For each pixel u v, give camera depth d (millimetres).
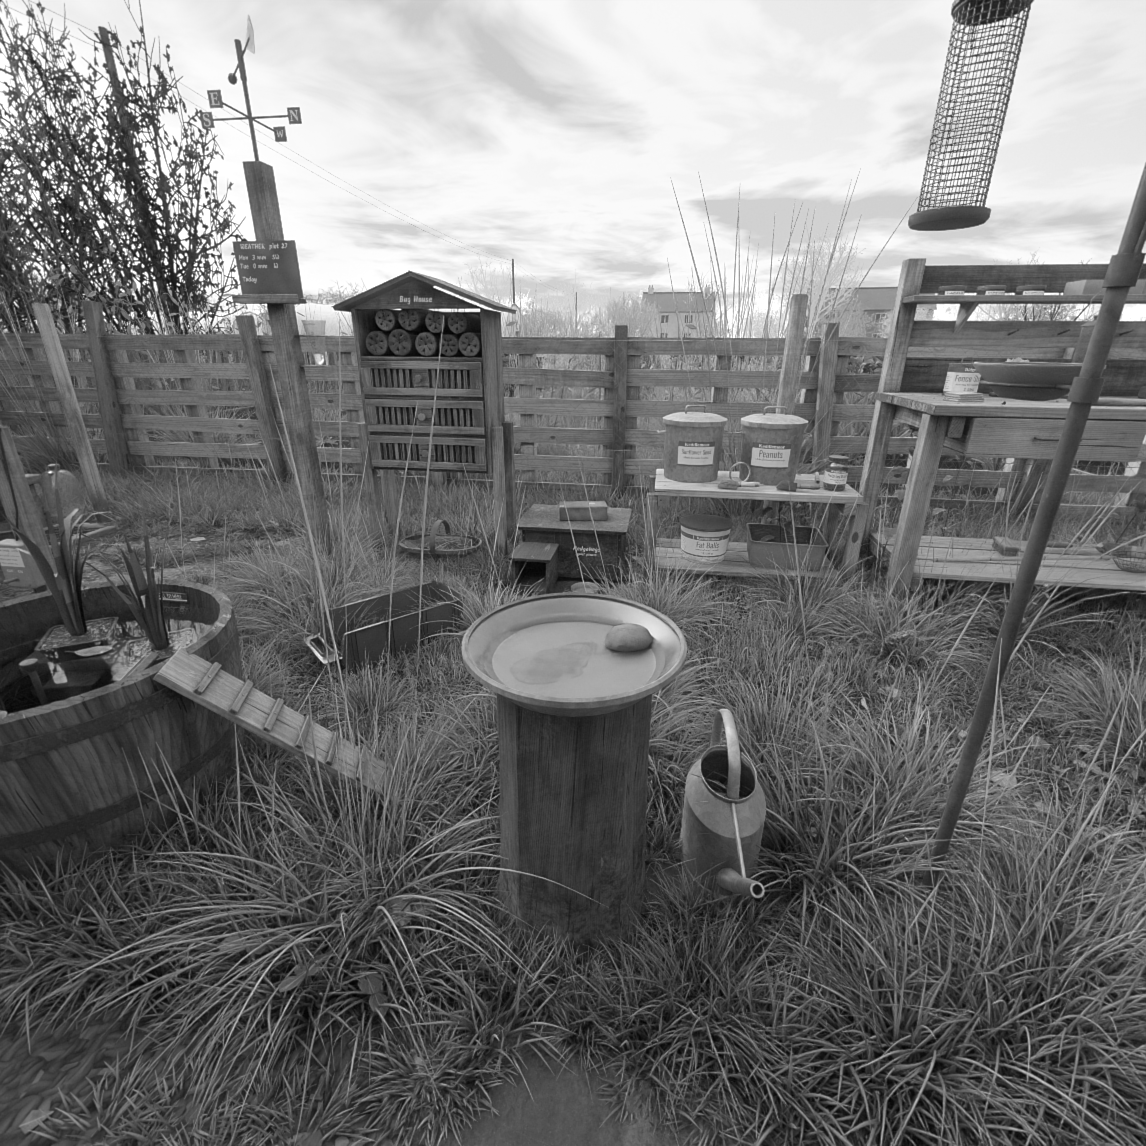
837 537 2836
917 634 1996
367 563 2455
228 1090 821
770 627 2033
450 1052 865
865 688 1780
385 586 2304
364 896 1052
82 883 1065
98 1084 827
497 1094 819
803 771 1337
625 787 927
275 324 2311
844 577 2337
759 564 2429
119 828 1085
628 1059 850
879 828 1197
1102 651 1979
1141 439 1865
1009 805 1127
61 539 1235
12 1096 813
